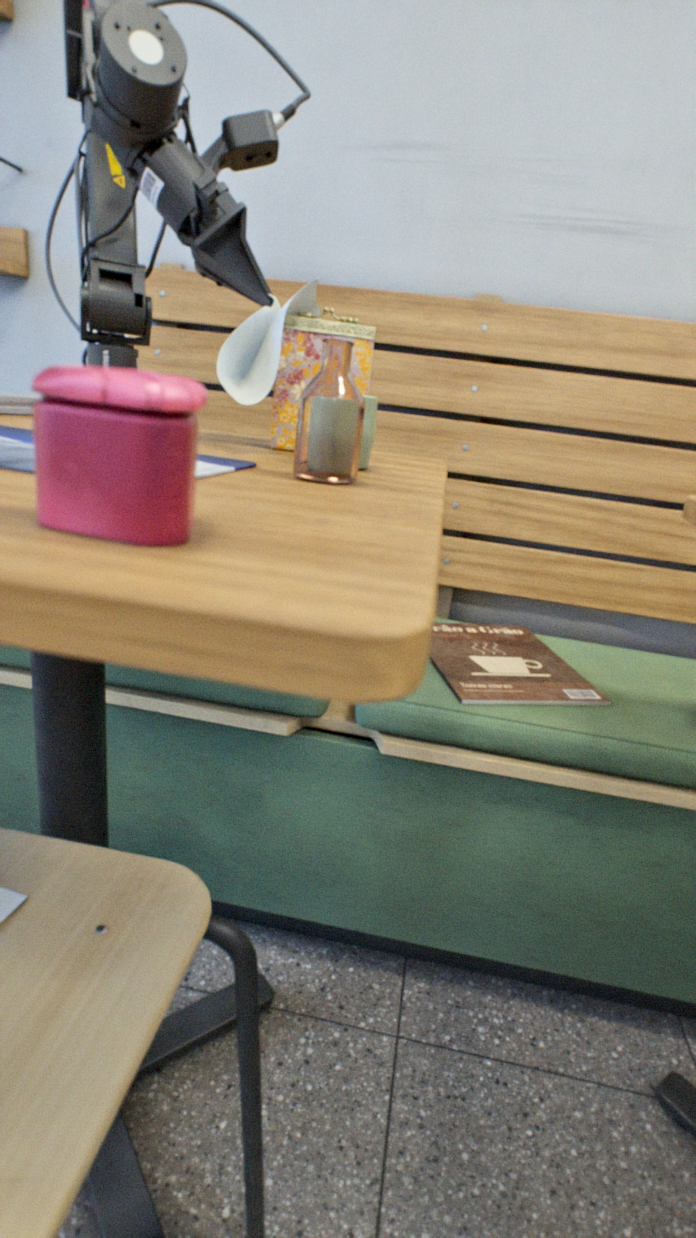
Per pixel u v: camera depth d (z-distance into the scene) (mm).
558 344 1016
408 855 857
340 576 243
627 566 1061
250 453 594
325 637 194
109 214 741
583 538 1063
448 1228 665
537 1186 709
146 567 226
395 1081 797
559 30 926
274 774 850
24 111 1068
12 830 501
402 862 862
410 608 217
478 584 1100
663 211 974
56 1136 310
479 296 1041
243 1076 513
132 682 836
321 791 847
